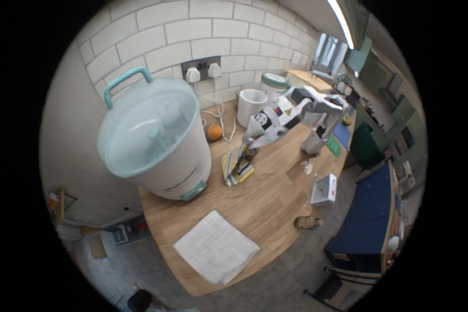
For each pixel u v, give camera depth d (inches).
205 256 7.40
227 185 12.11
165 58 8.52
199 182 9.90
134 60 6.14
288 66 19.87
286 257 29.44
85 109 4.31
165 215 9.51
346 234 23.34
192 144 6.51
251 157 14.22
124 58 5.01
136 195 24.48
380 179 22.18
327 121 9.87
